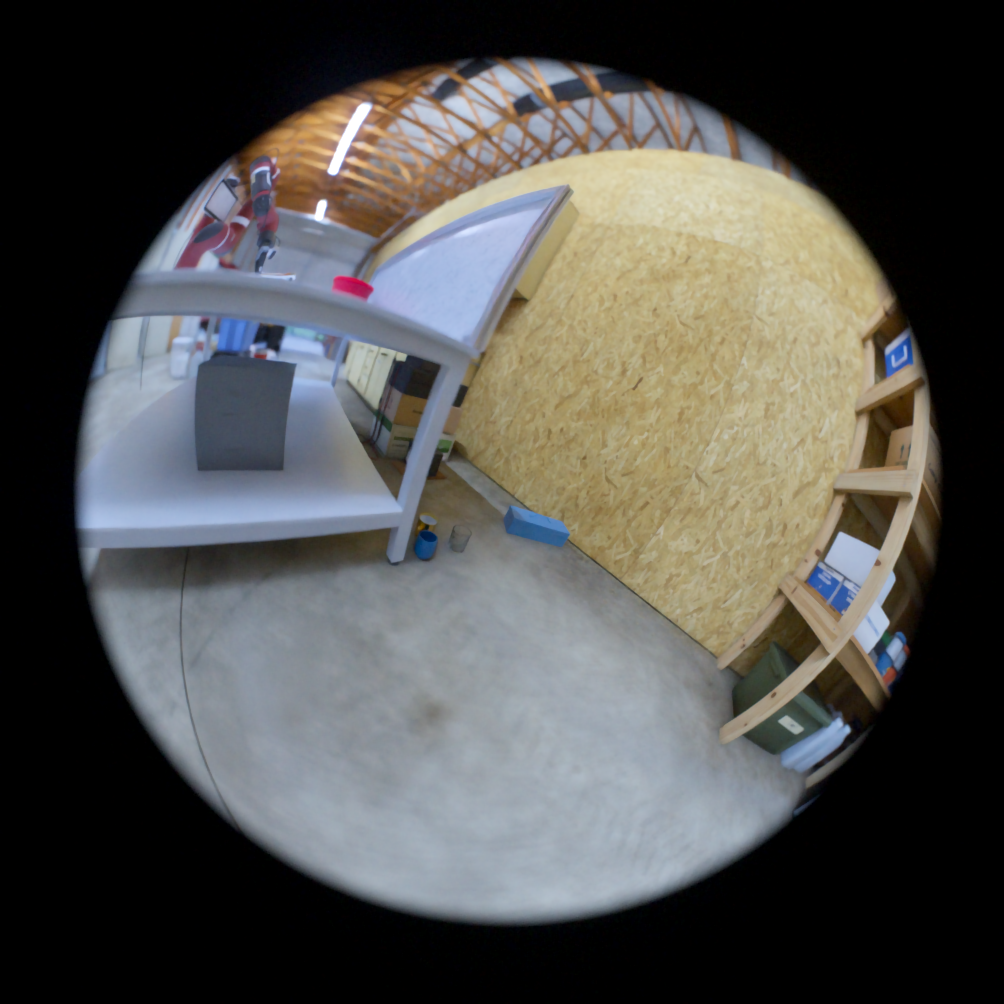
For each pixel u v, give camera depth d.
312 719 0.230
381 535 0.834
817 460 0.538
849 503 0.378
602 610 0.984
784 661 0.424
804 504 0.604
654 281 0.991
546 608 0.873
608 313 1.223
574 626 0.832
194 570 0.251
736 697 0.547
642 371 1.149
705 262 0.733
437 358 0.470
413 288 0.793
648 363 1.121
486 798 0.221
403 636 0.536
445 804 0.186
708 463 0.968
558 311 1.439
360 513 0.548
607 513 1.330
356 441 0.889
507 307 1.718
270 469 0.472
